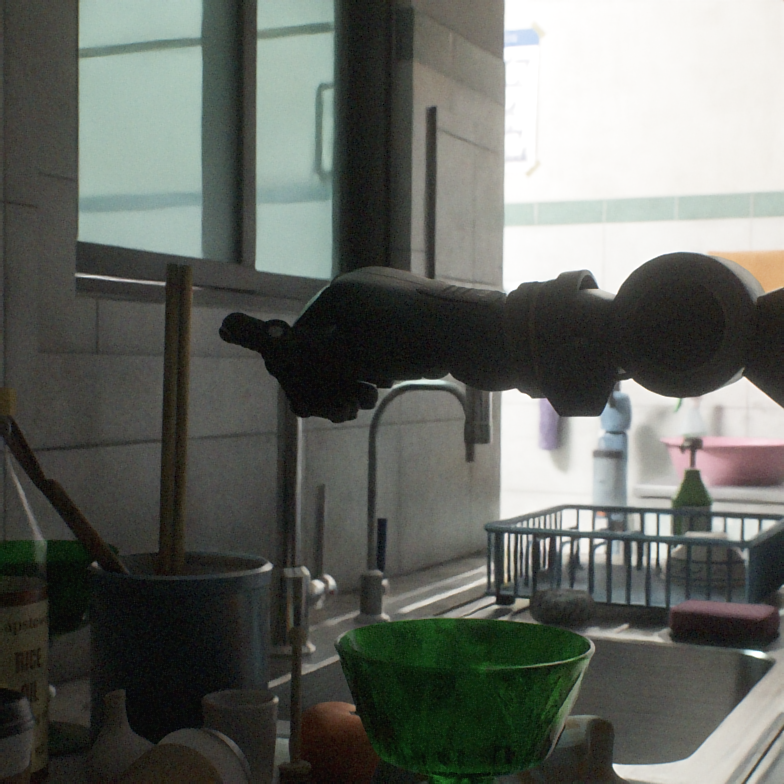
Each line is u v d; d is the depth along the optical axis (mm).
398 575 1784
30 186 1113
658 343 633
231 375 1400
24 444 843
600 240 3768
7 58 1085
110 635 880
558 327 656
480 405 1186
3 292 1087
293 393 716
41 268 1142
